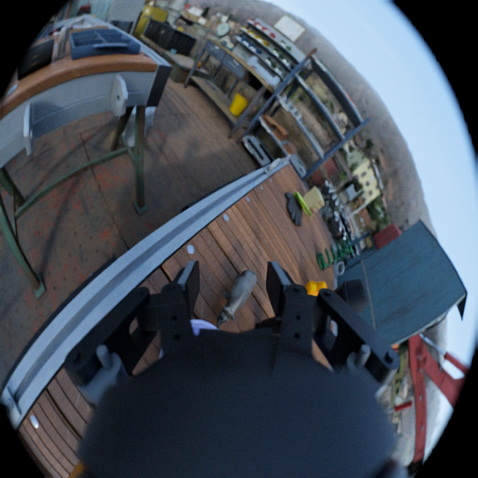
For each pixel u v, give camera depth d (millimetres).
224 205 435
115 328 51
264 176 694
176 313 57
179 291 81
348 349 51
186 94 1874
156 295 85
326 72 1041
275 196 689
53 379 82
